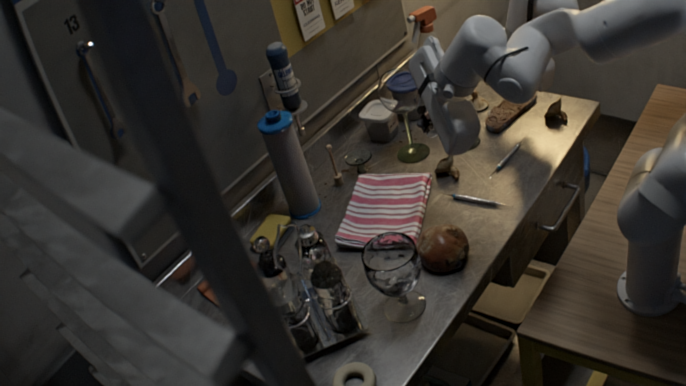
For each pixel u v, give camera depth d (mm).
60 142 382
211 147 1249
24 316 925
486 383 1672
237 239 350
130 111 287
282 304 999
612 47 873
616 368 1057
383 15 1650
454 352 1769
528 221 1323
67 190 333
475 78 1031
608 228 1321
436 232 1205
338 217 1379
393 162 1513
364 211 1363
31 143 390
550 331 1132
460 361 1741
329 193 1452
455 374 1625
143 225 297
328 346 1073
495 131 1540
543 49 1013
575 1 1365
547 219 1464
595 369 1092
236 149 1309
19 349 914
